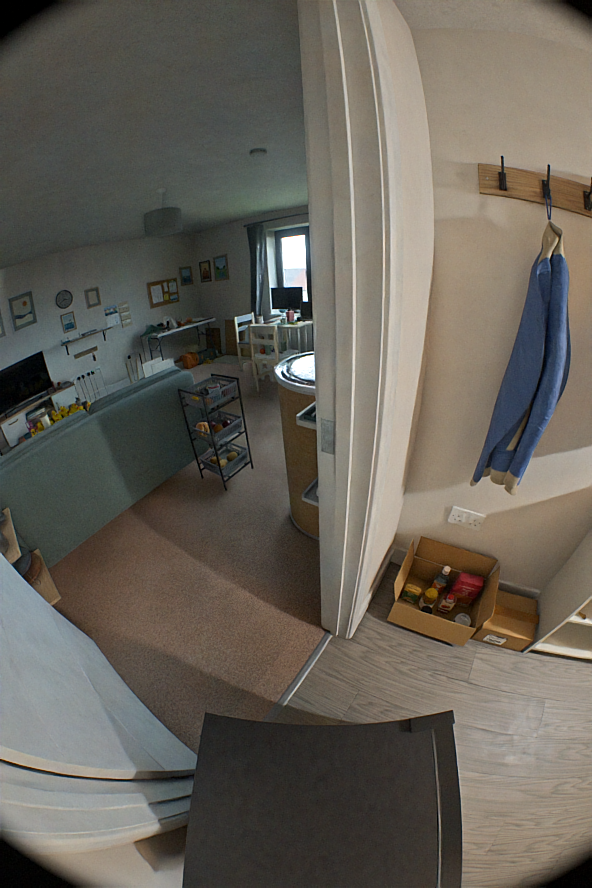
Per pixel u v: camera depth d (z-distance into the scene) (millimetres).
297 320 3409
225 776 273
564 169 340
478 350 780
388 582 1318
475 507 1031
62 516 1185
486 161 464
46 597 807
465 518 1070
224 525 1694
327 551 800
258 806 220
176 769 390
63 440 1152
